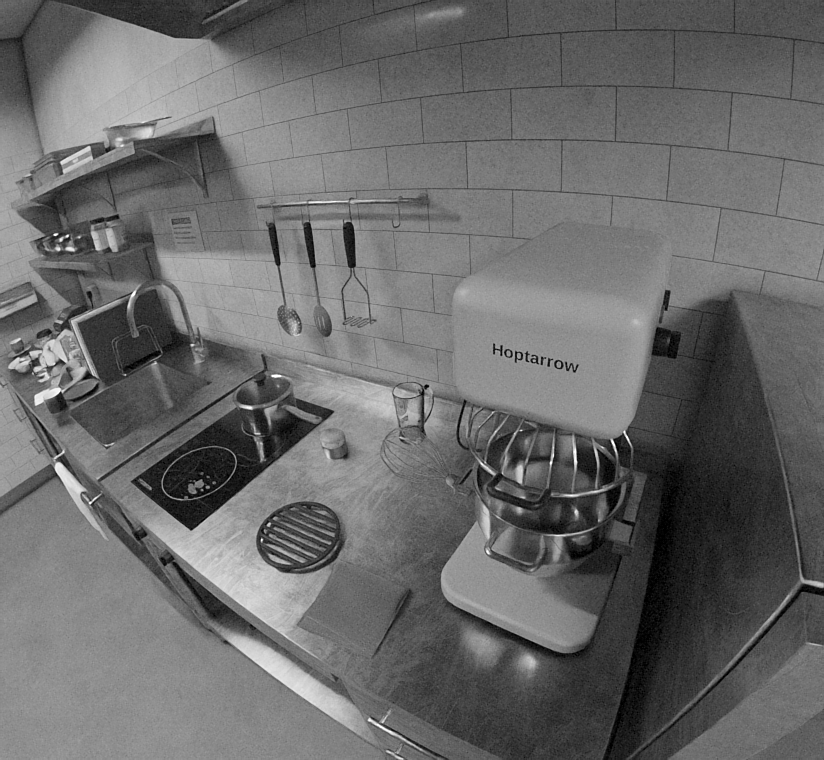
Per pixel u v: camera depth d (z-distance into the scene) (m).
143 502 0.946
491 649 0.618
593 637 0.612
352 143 0.949
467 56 0.728
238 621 1.367
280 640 0.727
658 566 0.793
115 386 1.518
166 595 1.645
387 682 0.581
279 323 1.397
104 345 1.518
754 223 0.614
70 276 2.269
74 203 1.907
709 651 0.327
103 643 1.403
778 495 0.291
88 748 1.015
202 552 0.816
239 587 0.742
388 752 0.691
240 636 1.314
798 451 0.309
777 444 0.323
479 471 0.648
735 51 0.500
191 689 1.279
